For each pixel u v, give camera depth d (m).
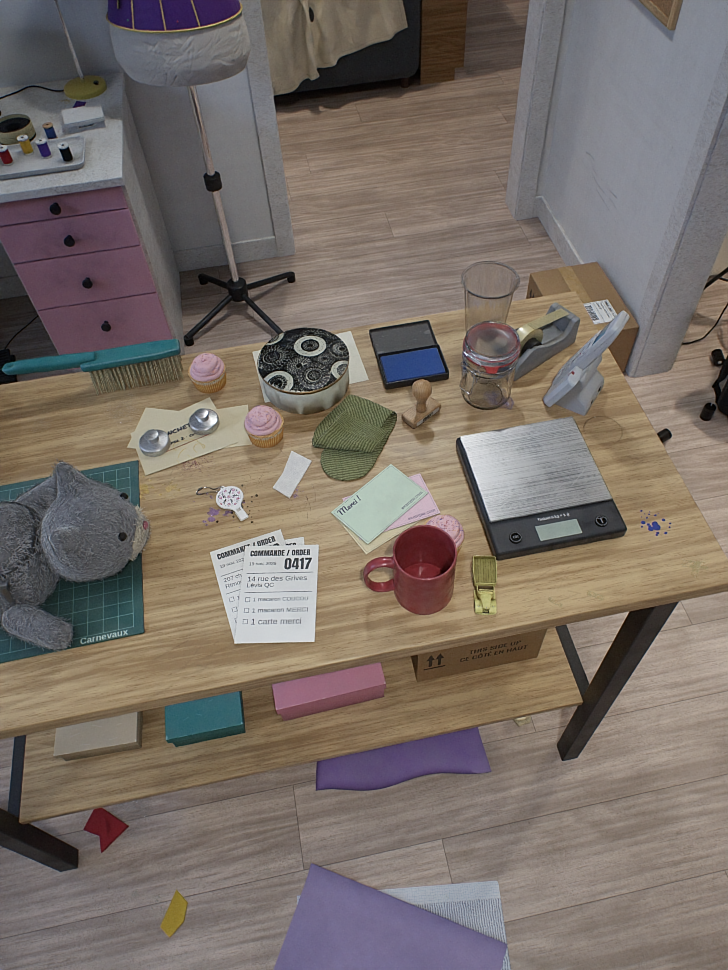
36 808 1.403
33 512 1.001
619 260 2.395
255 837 1.652
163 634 0.973
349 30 3.358
